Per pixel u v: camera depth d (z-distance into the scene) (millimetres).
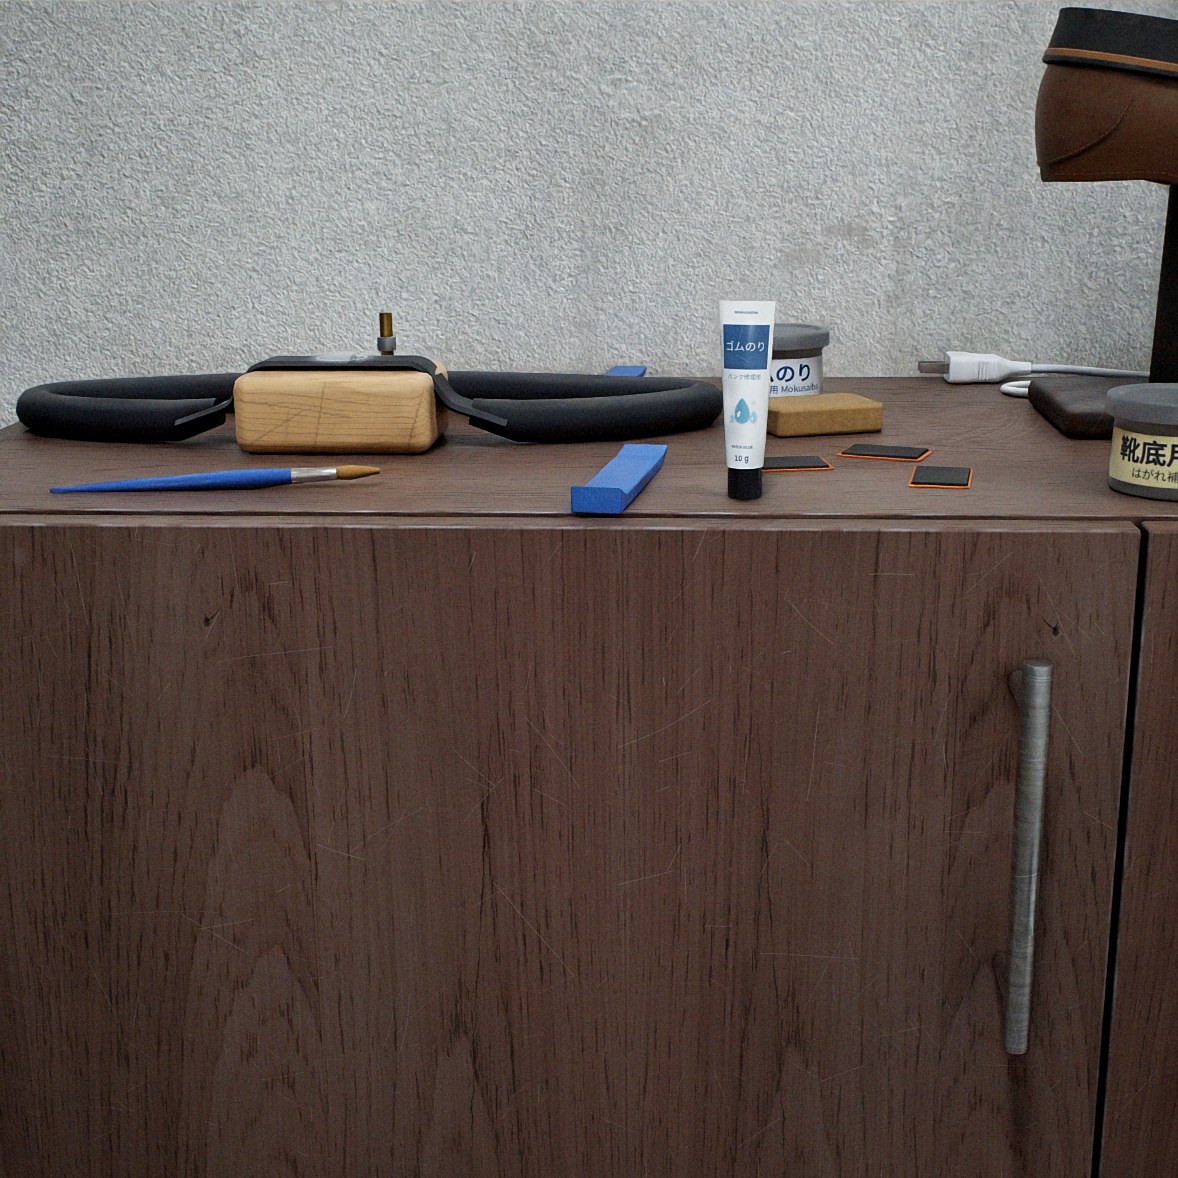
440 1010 754
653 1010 746
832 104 1040
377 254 1086
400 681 713
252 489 761
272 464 818
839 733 705
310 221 1084
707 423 903
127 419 870
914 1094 747
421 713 717
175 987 761
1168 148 835
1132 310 1059
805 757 709
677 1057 751
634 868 728
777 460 801
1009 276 1059
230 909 749
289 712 721
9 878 753
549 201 1069
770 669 699
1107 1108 742
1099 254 1051
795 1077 749
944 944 727
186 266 1098
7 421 1135
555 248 1076
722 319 715
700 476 777
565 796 722
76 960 762
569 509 713
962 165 1044
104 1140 786
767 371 715
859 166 1048
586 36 1040
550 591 698
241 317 1104
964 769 705
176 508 724
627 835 724
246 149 1075
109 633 718
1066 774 702
